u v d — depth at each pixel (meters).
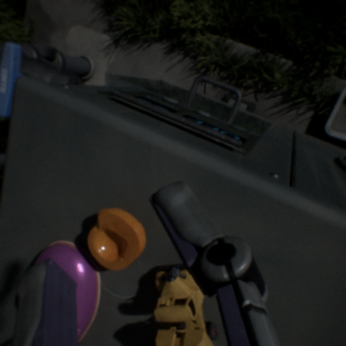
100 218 0.317
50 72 0.606
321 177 0.407
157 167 0.310
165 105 0.466
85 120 0.321
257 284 0.075
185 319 0.299
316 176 0.402
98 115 0.317
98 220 0.319
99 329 0.402
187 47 0.949
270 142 0.524
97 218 0.352
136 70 1.021
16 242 0.406
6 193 0.387
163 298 0.317
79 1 1.017
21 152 0.361
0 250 0.421
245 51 0.900
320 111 0.881
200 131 0.371
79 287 0.357
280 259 0.296
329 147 0.747
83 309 0.367
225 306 0.066
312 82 0.867
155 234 0.333
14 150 0.363
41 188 0.366
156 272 0.347
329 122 0.852
